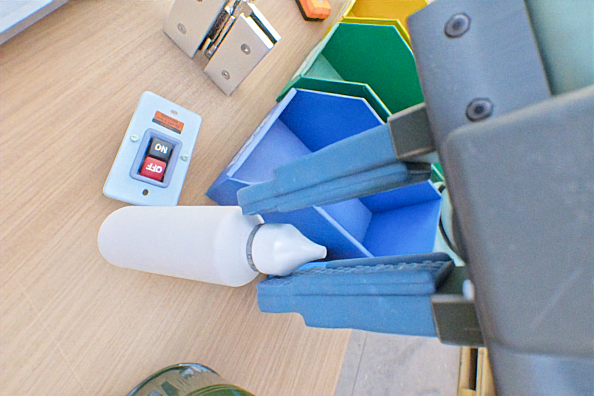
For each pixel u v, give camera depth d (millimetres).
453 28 58
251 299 327
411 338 1833
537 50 51
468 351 2186
